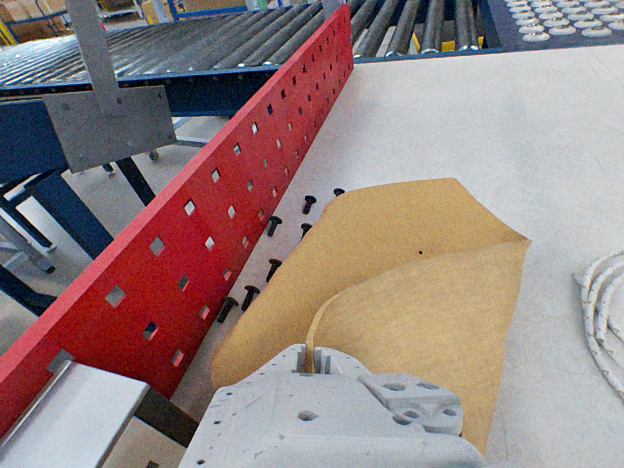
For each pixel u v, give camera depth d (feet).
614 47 1.772
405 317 0.606
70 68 3.710
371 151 1.403
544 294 0.805
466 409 0.527
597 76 1.567
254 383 0.356
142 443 0.465
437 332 0.590
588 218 0.955
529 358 0.705
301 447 0.210
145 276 0.655
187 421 0.556
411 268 0.640
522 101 1.508
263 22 3.845
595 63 1.670
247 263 1.041
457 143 1.343
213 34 3.775
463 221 0.945
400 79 1.921
